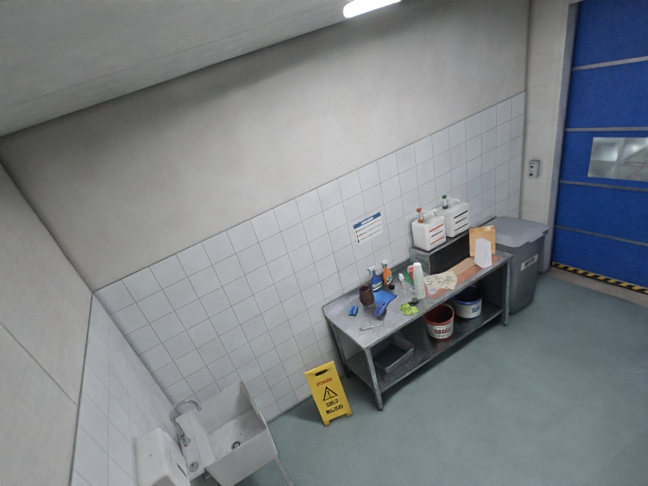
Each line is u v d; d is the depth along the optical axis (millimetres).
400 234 3246
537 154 3434
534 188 3616
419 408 3049
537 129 3329
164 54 1160
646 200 2987
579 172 3328
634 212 3100
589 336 3133
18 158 1885
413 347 3178
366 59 2504
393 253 3297
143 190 2201
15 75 755
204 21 893
